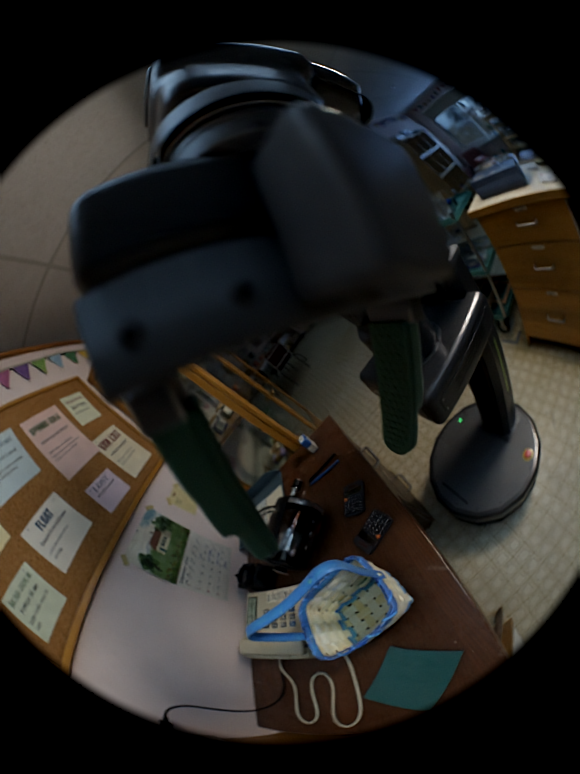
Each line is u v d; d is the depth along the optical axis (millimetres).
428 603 157
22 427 306
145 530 472
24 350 438
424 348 318
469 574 377
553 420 351
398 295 51
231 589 474
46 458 342
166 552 457
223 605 400
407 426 92
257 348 6554
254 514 61
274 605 341
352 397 2147
